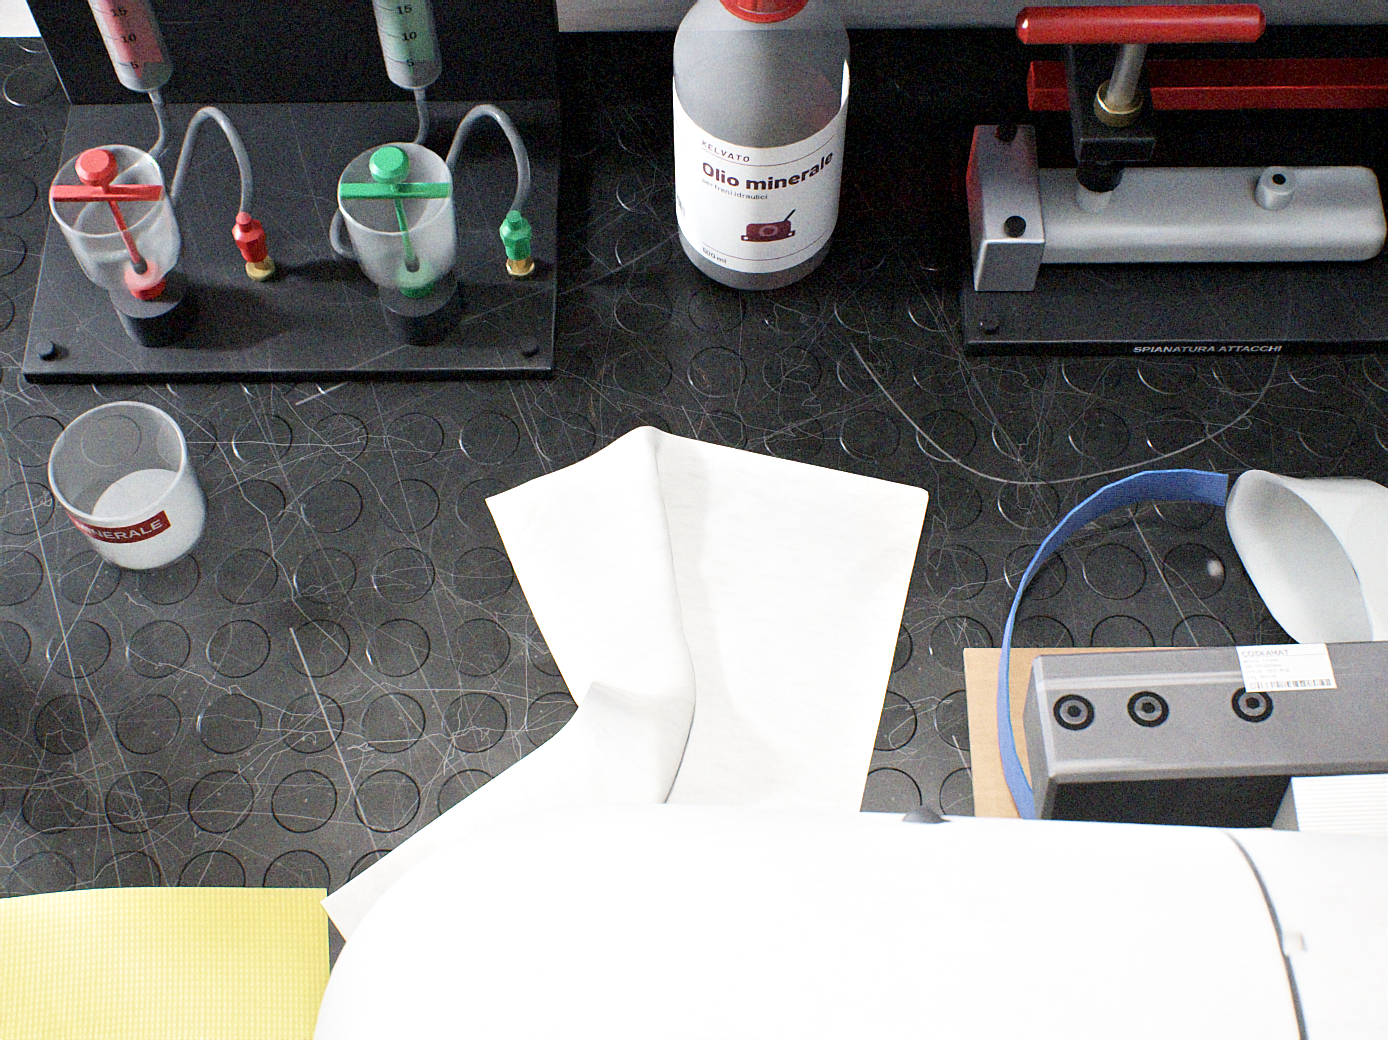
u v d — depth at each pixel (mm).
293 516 811
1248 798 410
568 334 851
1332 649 417
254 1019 714
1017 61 917
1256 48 919
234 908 733
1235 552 798
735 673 775
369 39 865
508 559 801
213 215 873
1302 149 879
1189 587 791
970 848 233
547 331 842
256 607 792
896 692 771
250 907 733
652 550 791
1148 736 407
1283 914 220
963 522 806
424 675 778
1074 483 813
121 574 800
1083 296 844
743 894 222
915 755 759
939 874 226
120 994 719
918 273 863
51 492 818
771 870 226
